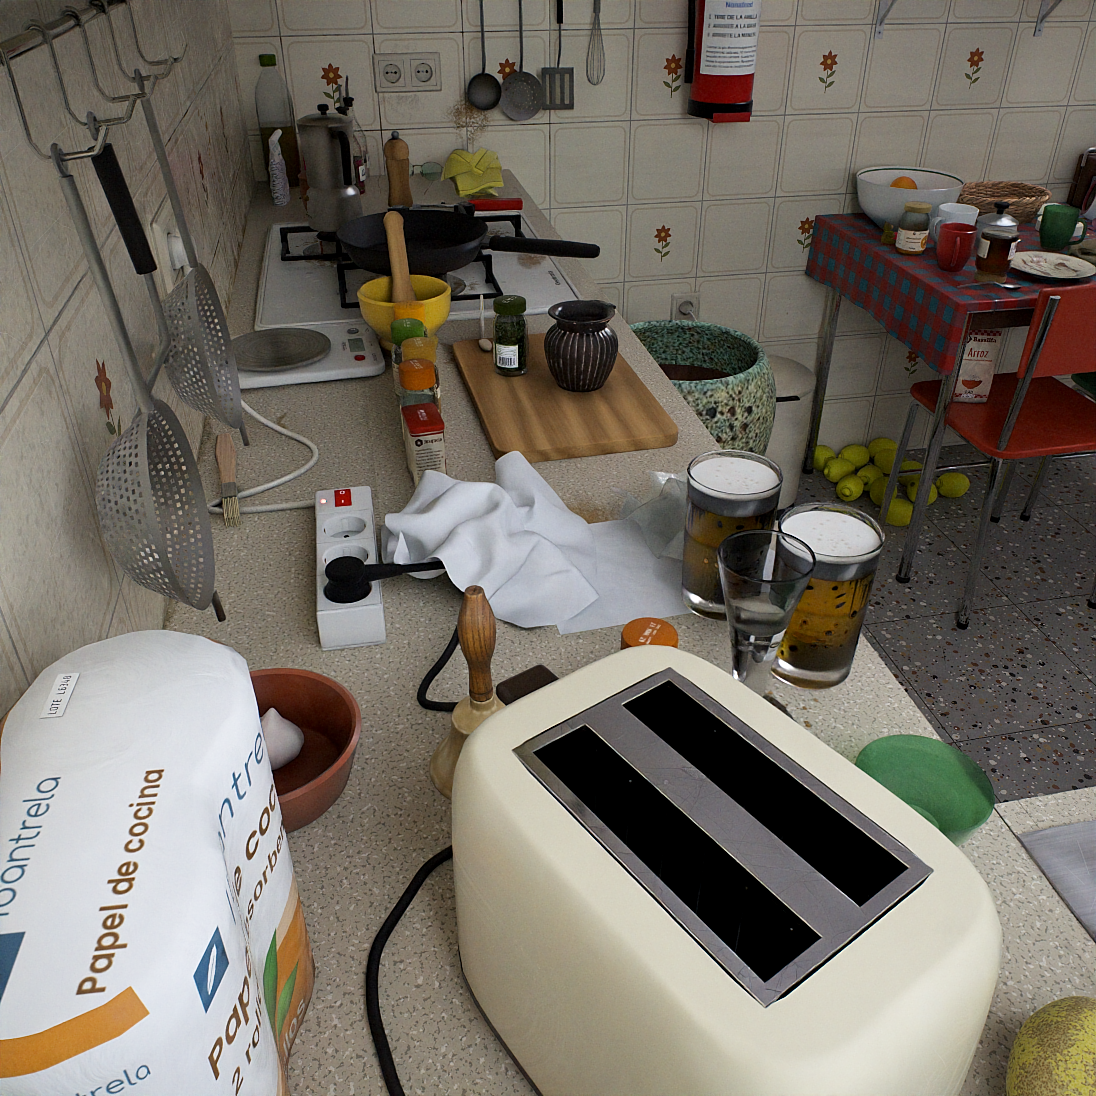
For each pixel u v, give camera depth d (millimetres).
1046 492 2856
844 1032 354
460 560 840
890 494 2565
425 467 1047
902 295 2211
